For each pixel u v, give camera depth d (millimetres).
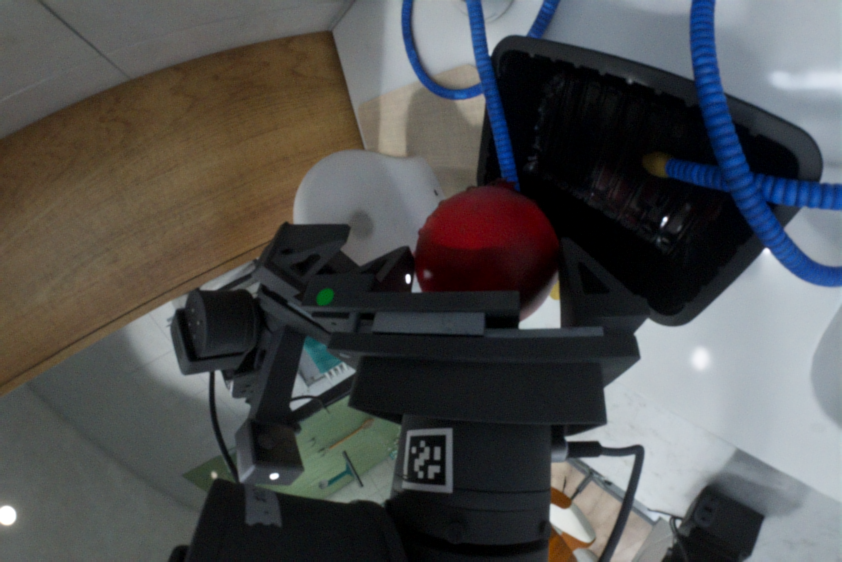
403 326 99
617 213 199
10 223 231
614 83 153
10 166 215
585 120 187
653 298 160
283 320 215
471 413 77
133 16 176
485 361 85
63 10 117
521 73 178
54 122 240
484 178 236
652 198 171
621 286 109
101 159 297
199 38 283
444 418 79
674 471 336
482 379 83
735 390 159
